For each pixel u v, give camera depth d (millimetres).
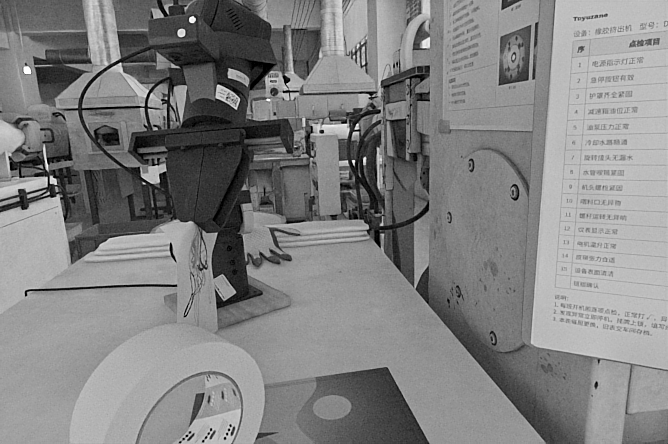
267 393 441
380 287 710
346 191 2709
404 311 617
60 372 499
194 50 353
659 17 294
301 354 515
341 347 527
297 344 538
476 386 439
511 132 474
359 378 460
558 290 361
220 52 408
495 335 530
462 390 434
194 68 384
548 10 322
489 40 503
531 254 365
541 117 340
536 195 354
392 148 1359
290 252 926
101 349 547
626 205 326
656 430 489
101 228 2425
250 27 442
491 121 512
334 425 390
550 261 358
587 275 348
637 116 311
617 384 375
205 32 353
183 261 341
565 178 340
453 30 599
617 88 313
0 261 1604
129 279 801
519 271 466
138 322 620
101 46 3186
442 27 641
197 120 389
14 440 390
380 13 5585
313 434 380
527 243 365
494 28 490
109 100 3086
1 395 459
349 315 612
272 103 9357
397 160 1442
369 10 5961
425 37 1180
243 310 609
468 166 568
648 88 304
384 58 5711
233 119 393
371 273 777
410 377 459
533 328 378
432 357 496
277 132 397
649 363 341
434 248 742
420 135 1143
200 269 368
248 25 440
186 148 386
